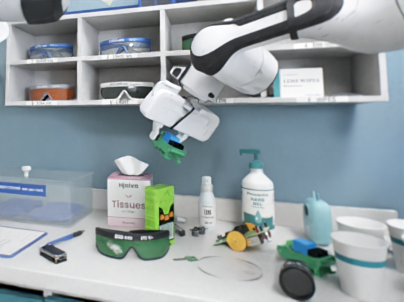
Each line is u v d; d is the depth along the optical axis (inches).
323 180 35.61
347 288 21.73
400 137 33.81
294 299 21.10
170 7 35.48
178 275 24.38
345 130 35.33
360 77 33.06
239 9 35.71
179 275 24.38
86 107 44.75
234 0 33.49
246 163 38.09
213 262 26.58
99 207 41.88
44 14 13.92
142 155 41.90
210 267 25.69
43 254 27.76
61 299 25.15
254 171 33.62
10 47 41.60
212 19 39.36
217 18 38.96
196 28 40.67
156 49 42.03
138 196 35.09
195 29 40.70
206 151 39.55
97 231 28.41
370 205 34.16
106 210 41.41
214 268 25.52
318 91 31.78
